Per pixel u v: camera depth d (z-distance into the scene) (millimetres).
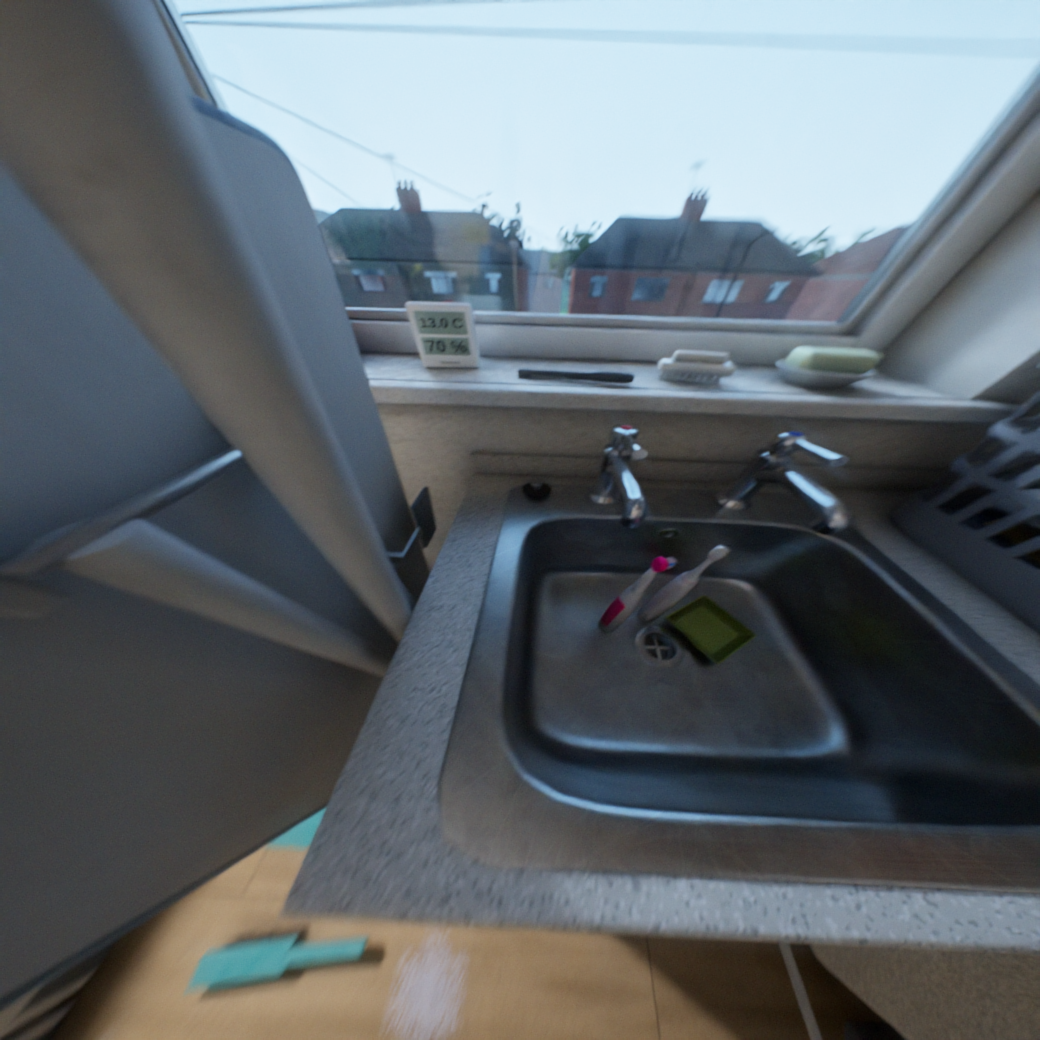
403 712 202
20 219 75
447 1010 496
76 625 99
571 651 388
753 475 350
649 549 434
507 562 309
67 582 95
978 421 326
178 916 562
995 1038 293
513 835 157
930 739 257
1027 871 152
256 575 167
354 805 166
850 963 426
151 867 140
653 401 320
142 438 106
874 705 303
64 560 77
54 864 105
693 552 436
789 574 412
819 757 301
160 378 108
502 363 417
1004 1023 288
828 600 361
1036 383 316
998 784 207
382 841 156
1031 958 275
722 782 238
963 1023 315
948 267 344
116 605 108
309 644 174
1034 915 142
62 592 94
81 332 88
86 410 92
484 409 368
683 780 239
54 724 98
